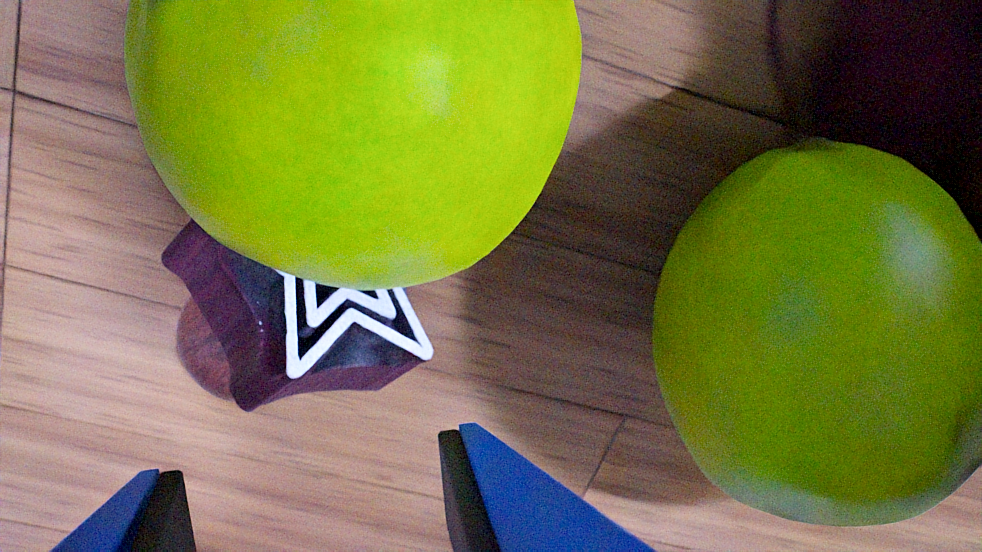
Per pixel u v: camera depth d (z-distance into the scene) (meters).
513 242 0.210
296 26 0.116
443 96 0.121
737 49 0.187
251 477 0.247
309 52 0.116
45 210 0.199
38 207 0.198
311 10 0.115
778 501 0.172
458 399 0.236
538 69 0.131
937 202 0.164
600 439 0.247
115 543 0.066
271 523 0.258
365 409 0.236
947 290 0.156
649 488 0.258
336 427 0.239
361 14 0.115
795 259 0.159
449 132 0.124
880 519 0.169
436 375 0.231
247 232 0.131
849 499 0.163
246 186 0.125
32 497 0.247
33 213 0.199
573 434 0.245
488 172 0.132
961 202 0.193
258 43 0.117
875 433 0.155
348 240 0.131
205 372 0.194
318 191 0.123
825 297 0.156
